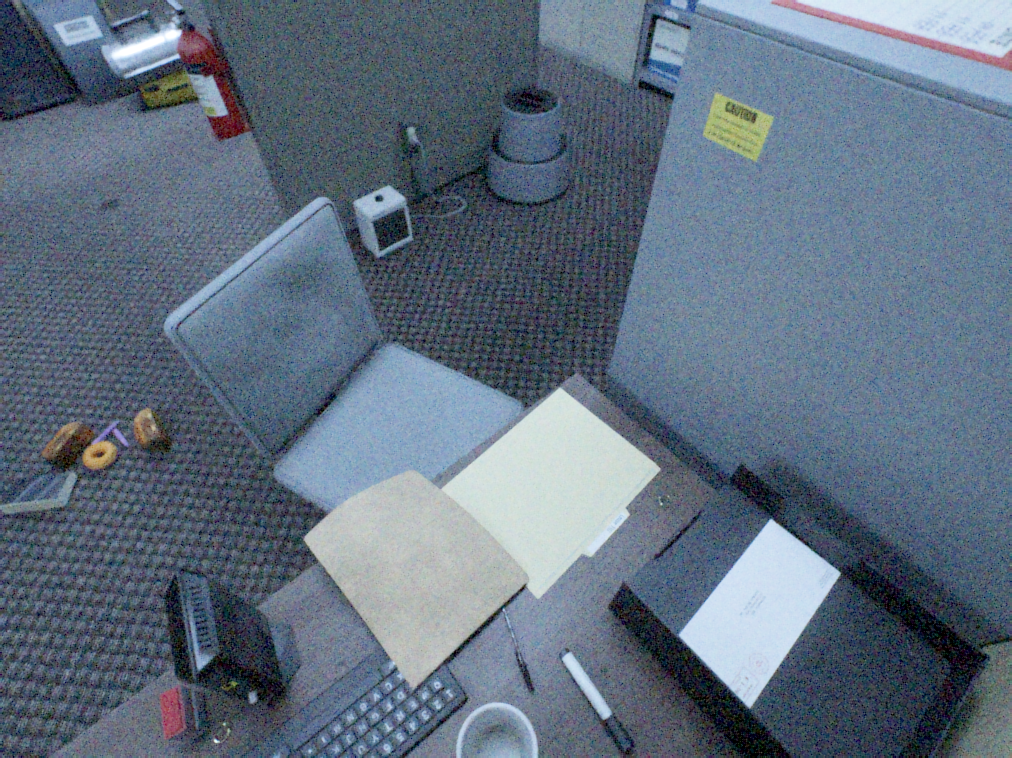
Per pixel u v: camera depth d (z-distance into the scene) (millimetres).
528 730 582
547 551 797
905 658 638
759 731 570
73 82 3332
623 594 671
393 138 2268
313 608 758
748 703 614
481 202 2569
